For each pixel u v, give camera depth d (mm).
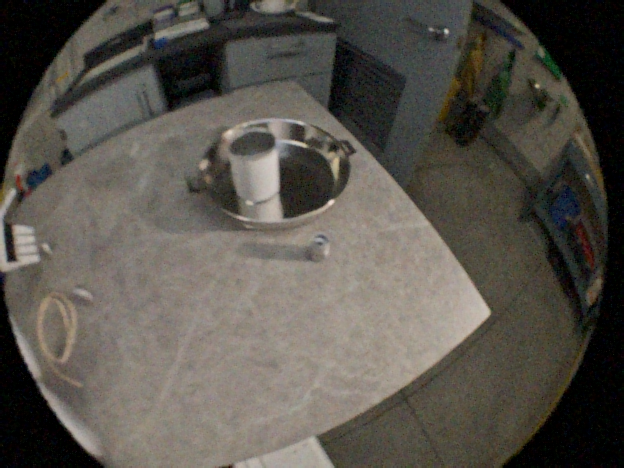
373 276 419
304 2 1102
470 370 959
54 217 447
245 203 480
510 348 998
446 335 365
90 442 190
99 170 532
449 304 394
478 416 817
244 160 394
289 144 576
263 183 444
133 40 841
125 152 566
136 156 556
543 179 1512
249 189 450
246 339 356
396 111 988
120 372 301
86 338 318
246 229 455
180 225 453
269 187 462
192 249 428
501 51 1286
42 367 243
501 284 1207
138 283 387
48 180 520
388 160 1177
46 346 279
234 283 401
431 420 843
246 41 743
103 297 364
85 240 421
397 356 349
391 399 912
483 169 1738
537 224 1467
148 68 645
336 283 410
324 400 314
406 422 849
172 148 569
